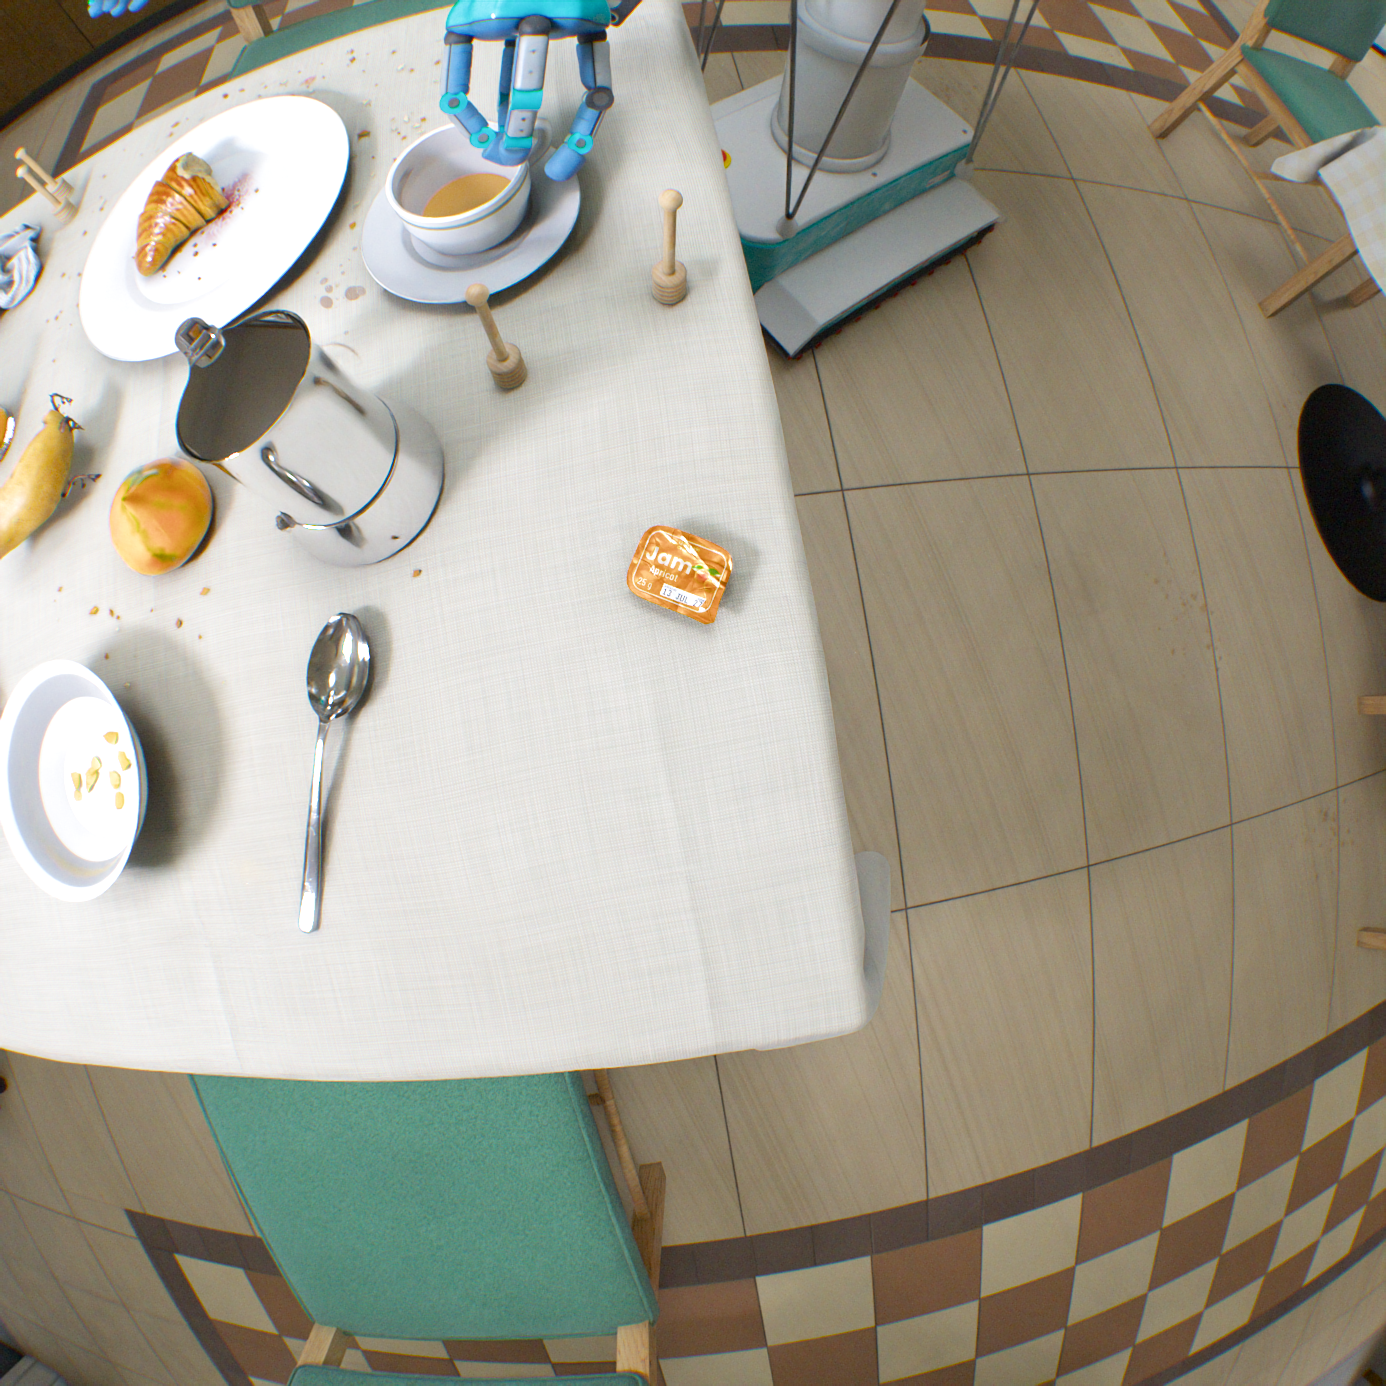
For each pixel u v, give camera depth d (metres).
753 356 0.476
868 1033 1.214
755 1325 1.193
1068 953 1.224
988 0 1.282
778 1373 1.190
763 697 0.470
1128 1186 1.214
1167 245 1.267
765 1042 0.468
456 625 0.469
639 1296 0.729
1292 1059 1.228
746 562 0.472
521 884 0.465
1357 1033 1.233
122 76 1.235
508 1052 0.461
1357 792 1.245
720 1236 1.198
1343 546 1.247
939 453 1.240
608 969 0.465
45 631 0.462
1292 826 1.239
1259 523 1.254
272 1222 0.710
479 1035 0.462
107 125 1.230
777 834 0.469
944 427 1.242
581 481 0.472
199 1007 0.458
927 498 1.238
